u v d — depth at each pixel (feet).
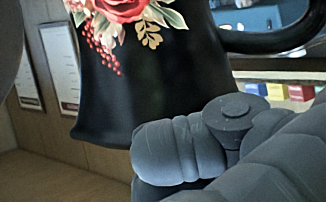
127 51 0.723
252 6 6.917
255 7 6.854
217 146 0.381
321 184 0.228
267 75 8.034
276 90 8.352
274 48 0.768
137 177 0.449
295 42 0.761
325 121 0.244
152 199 0.422
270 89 8.436
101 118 0.773
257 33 0.774
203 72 0.740
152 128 0.394
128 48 0.721
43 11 15.359
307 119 0.255
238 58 9.534
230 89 0.773
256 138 0.367
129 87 0.730
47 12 15.175
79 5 0.732
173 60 0.723
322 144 0.236
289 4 6.670
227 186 0.236
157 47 0.719
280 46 0.766
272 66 8.273
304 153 0.233
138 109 0.728
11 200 15.143
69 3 0.747
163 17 0.714
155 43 0.718
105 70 0.745
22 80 18.007
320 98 0.289
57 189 15.179
